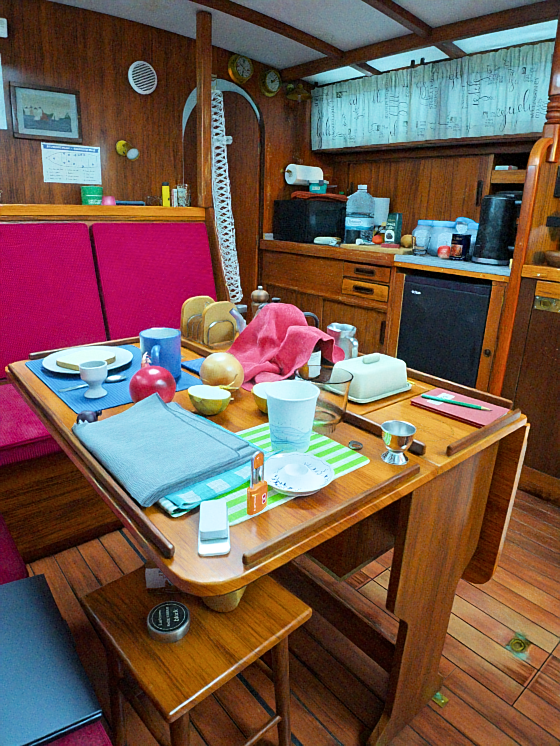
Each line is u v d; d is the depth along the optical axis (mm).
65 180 2194
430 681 1051
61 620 739
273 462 656
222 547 503
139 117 2332
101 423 730
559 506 1873
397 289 2319
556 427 1831
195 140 3160
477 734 1013
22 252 1792
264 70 2700
